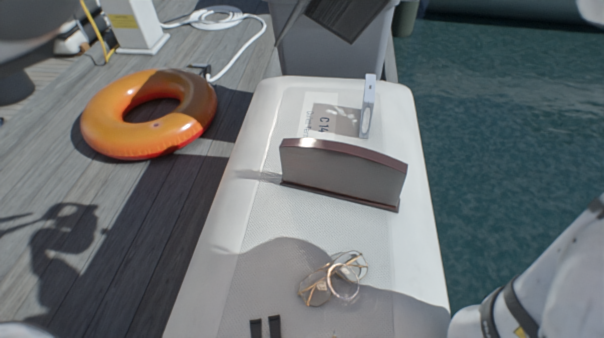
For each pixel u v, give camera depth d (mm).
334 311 544
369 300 556
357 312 543
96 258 1273
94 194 1488
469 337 455
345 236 640
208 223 716
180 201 1457
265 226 657
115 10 2133
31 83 2033
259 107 946
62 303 1155
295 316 539
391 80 1971
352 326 528
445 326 567
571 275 229
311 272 591
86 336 1081
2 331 311
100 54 2301
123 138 1511
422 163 841
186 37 2523
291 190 719
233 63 2252
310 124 868
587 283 213
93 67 2239
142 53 2331
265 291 568
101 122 1571
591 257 226
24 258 1274
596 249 229
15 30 166
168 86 1853
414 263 608
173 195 1480
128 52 2336
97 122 1572
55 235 1343
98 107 1654
